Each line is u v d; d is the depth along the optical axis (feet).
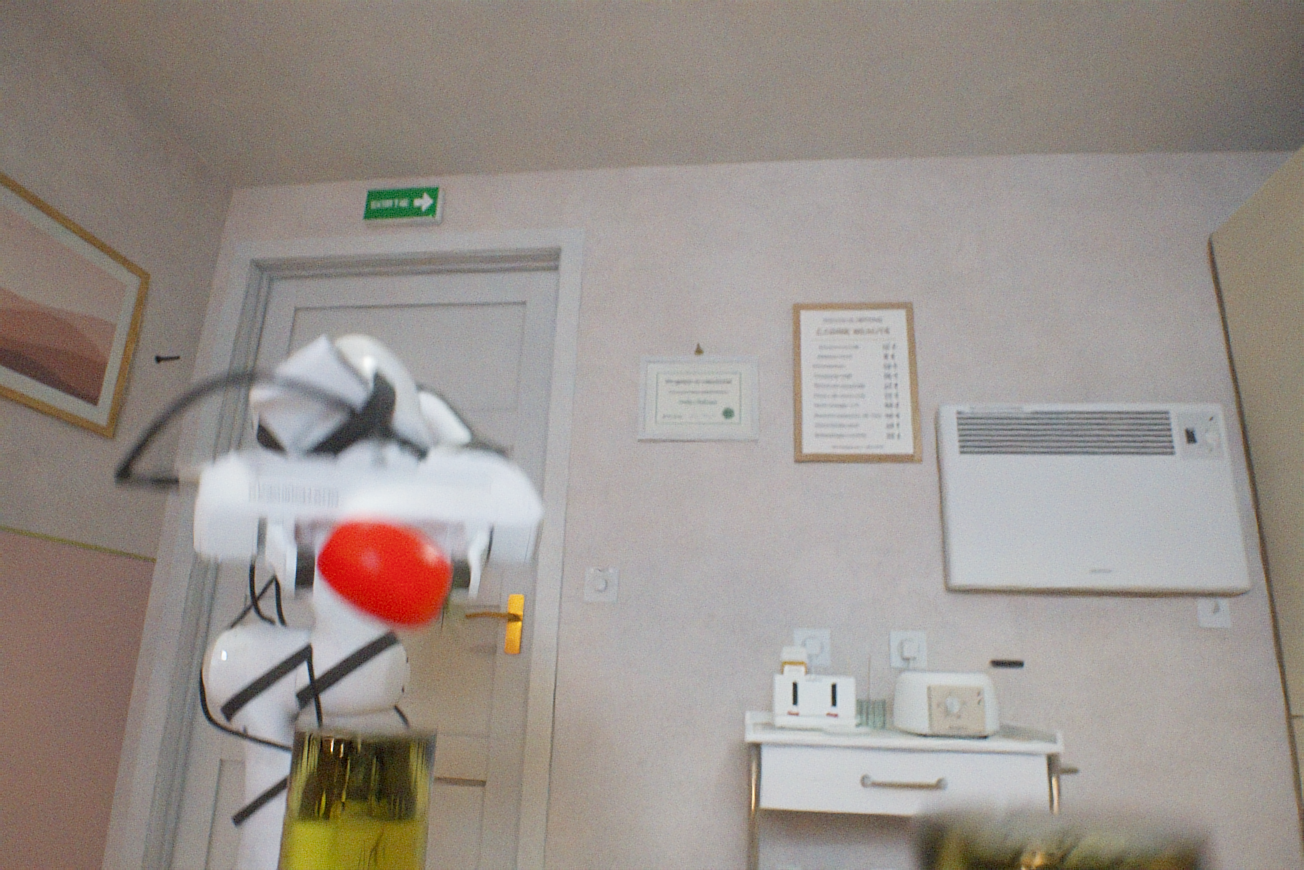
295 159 7.702
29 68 5.726
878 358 6.766
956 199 7.138
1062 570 5.872
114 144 6.590
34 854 5.756
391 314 7.884
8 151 5.579
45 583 5.935
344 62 6.401
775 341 6.970
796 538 6.468
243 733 3.111
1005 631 6.063
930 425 6.589
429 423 2.628
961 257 6.974
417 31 6.058
